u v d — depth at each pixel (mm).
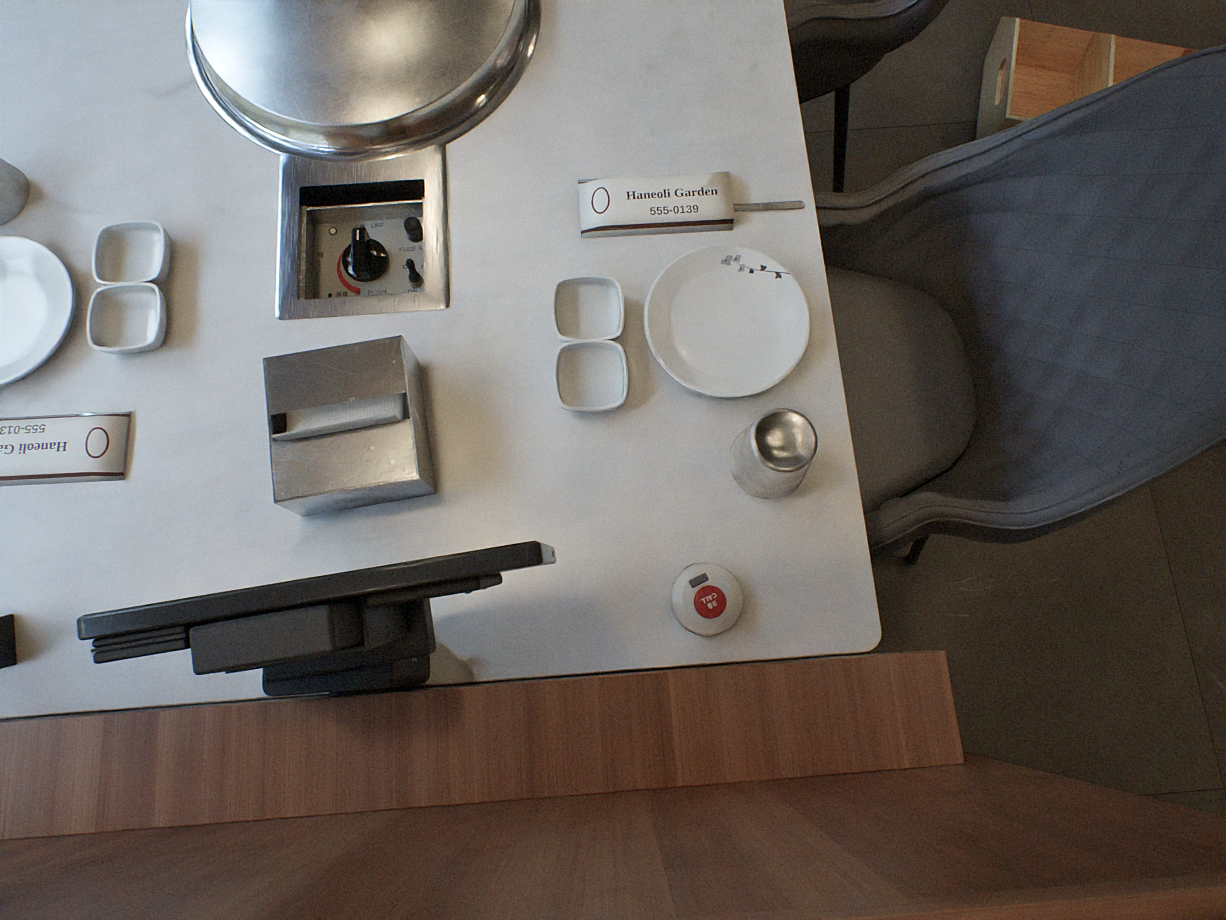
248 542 713
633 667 686
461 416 743
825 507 721
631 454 733
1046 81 1679
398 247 830
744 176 806
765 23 852
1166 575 1431
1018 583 1428
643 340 761
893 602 1420
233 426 740
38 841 565
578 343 735
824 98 1681
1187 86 730
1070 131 851
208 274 779
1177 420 752
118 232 776
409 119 797
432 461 732
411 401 683
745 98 829
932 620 1412
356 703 603
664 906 308
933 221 1038
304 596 424
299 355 689
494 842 447
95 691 682
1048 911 261
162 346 760
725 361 750
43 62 841
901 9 1029
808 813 460
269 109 783
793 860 360
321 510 708
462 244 787
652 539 714
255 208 797
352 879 387
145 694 681
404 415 697
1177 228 749
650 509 721
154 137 818
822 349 759
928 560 1438
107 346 750
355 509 721
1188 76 729
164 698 680
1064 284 886
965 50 1711
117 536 715
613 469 730
